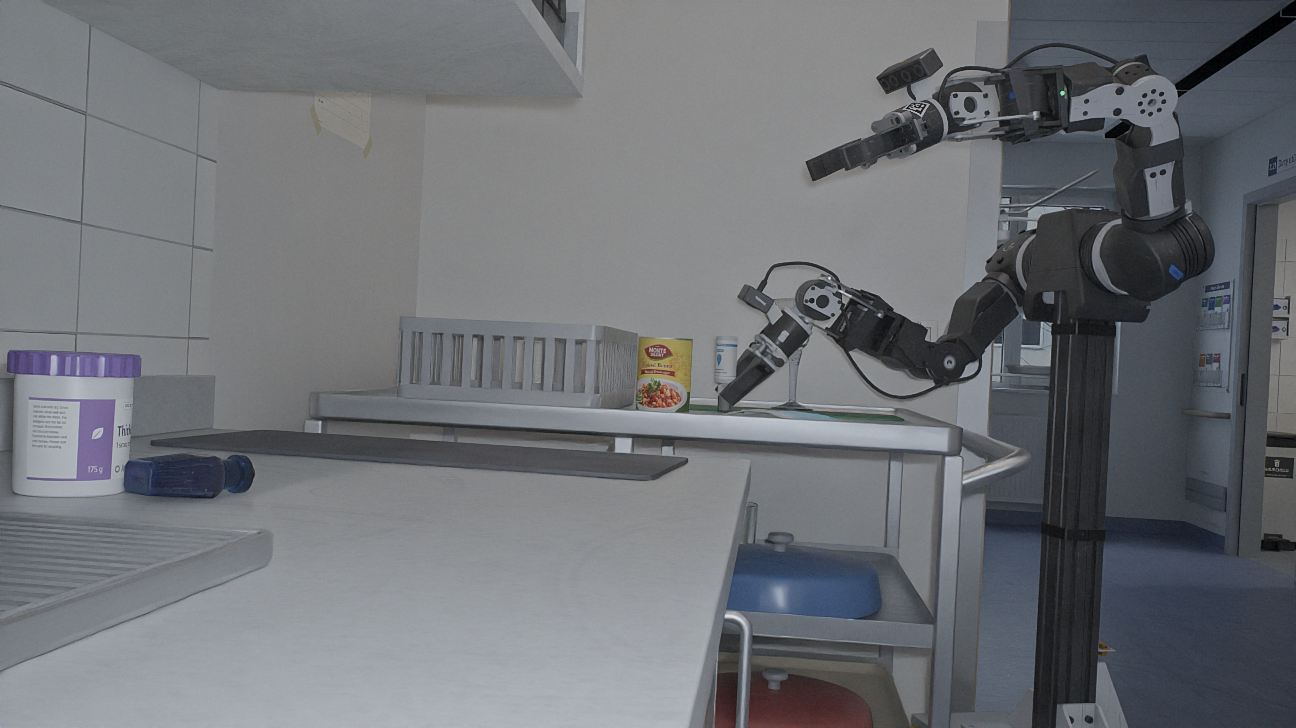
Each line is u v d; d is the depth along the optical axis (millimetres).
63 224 1014
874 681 1792
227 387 1345
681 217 1981
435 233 2031
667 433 1311
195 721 302
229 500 717
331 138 1616
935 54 1305
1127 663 4072
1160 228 1406
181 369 1229
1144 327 7618
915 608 1482
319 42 1057
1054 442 1621
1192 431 7518
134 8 976
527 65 1104
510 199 2015
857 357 1948
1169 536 7537
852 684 1769
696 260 1978
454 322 1411
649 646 404
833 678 1798
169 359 1203
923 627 1299
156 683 333
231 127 1323
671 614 456
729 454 1973
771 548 1519
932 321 1925
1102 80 1319
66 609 361
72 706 309
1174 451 7598
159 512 654
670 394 1522
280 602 444
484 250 2021
